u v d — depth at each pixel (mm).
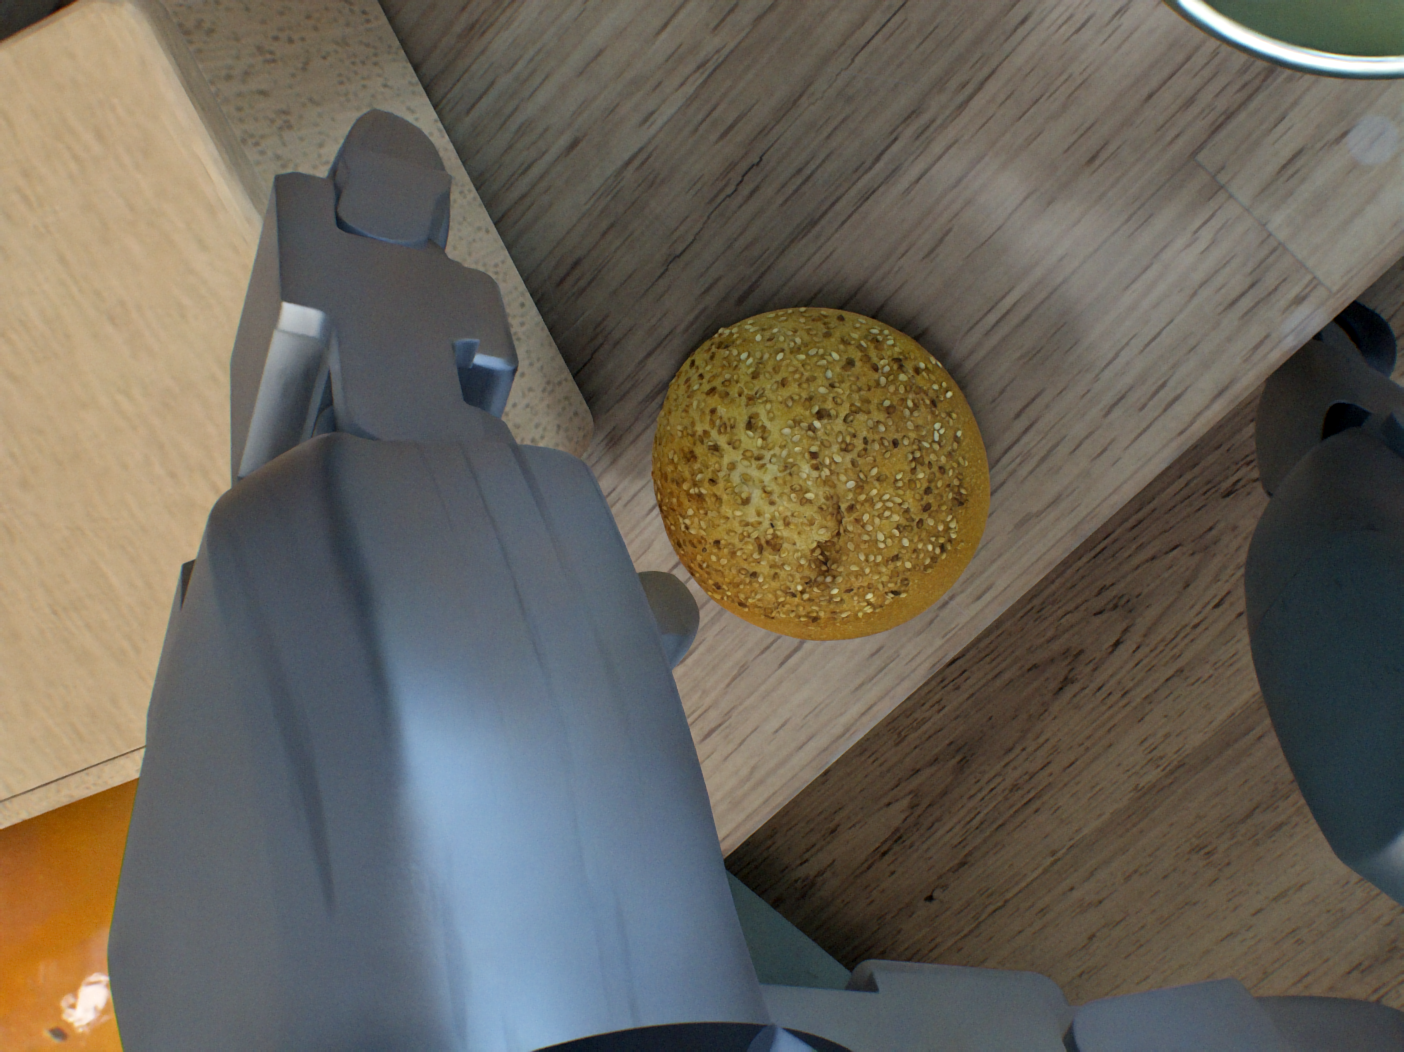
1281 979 1535
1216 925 1524
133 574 352
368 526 173
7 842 424
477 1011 148
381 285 216
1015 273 417
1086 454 431
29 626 359
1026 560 442
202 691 183
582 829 158
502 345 219
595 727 165
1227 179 403
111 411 339
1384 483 897
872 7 400
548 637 170
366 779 156
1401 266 1304
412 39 416
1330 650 762
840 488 403
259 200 326
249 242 323
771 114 411
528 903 153
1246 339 415
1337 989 1531
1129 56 396
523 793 157
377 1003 149
